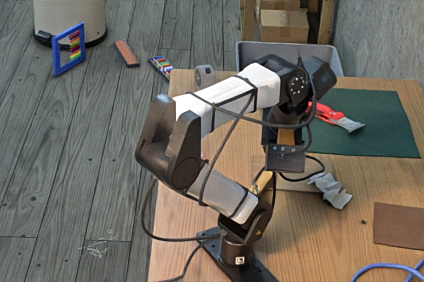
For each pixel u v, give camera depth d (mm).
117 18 4422
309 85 1449
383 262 1590
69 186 3115
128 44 4163
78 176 3173
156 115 1288
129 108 3626
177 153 1255
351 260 1590
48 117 3529
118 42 4126
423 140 1976
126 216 2977
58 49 4078
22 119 3505
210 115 1294
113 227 2921
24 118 3513
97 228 2912
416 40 2388
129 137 3426
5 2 4529
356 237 1651
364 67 3122
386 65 2757
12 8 4466
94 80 3827
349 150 1921
